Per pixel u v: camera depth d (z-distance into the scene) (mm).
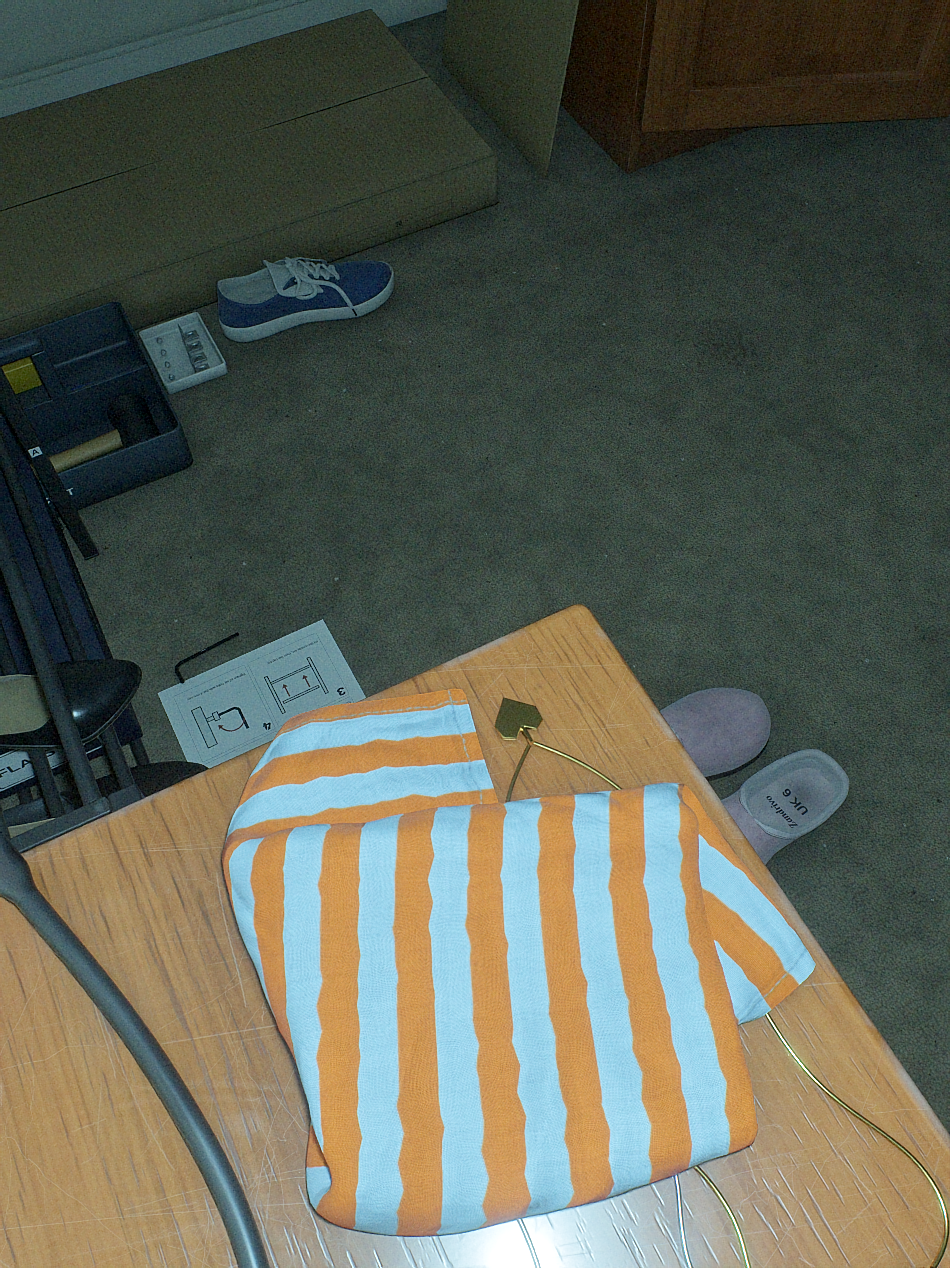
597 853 333
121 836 367
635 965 326
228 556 1366
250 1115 320
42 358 1358
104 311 1508
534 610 1316
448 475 1428
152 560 1365
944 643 1281
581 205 1711
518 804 344
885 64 1603
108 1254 302
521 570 1347
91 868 361
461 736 381
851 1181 308
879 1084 322
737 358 1530
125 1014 328
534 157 1751
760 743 1179
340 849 325
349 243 1638
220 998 338
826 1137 315
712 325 1565
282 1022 312
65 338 1512
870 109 1657
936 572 1334
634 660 1277
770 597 1319
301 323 1574
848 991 337
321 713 379
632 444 1451
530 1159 291
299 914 319
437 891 329
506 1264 299
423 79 1743
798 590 1324
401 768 368
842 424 1462
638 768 376
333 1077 294
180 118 1699
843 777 1133
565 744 382
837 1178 309
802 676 1261
